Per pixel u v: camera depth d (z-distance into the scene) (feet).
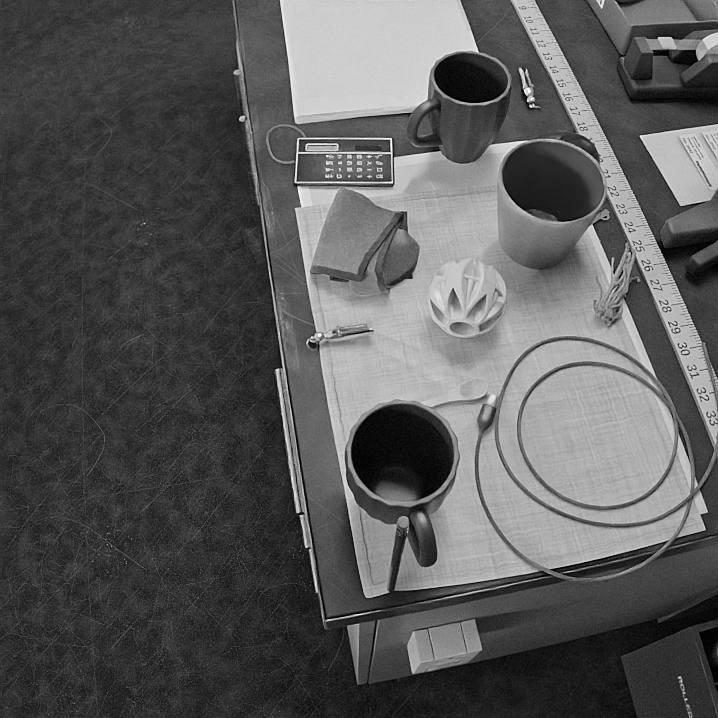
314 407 2.313
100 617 4.837
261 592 4.951
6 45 7.514
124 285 6.069
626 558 2.103
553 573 2.066
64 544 5.062
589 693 4.662
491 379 2.362
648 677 4.345
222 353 5.790
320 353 2.394
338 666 4.735
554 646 4.807
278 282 2.523
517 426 2.278
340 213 2.534
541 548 2.111
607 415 2.310
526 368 2.382
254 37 3.113
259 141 2.823
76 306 5.970
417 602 2.047
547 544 2.117
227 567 5.024
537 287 2.526
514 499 2.179
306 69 2.976
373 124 2.873
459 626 2.738
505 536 2.128
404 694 4.658
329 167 2.736
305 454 2.241
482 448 2.253
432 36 3.088
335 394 2.329
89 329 5.871
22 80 7.241
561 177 2.510
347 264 2.432
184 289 6.058
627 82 2.969
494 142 2.841
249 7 3.213
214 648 4.769
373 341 2.418
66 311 5.946
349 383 2.347
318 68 2.979
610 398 2.337
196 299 6.015
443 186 2.730
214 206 6.462
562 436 2.275
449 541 2.120
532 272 2.553
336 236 2.494
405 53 3.032
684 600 3.969
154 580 4.967
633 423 2.298
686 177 2.783
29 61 7.380
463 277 2.250
